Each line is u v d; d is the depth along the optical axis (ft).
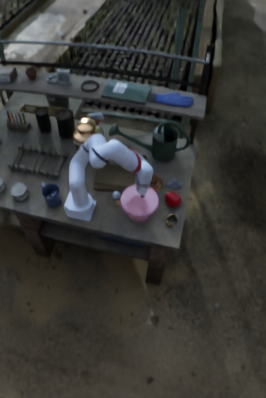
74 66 5.791
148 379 6.491
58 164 6.364
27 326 7.136
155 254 6.379
